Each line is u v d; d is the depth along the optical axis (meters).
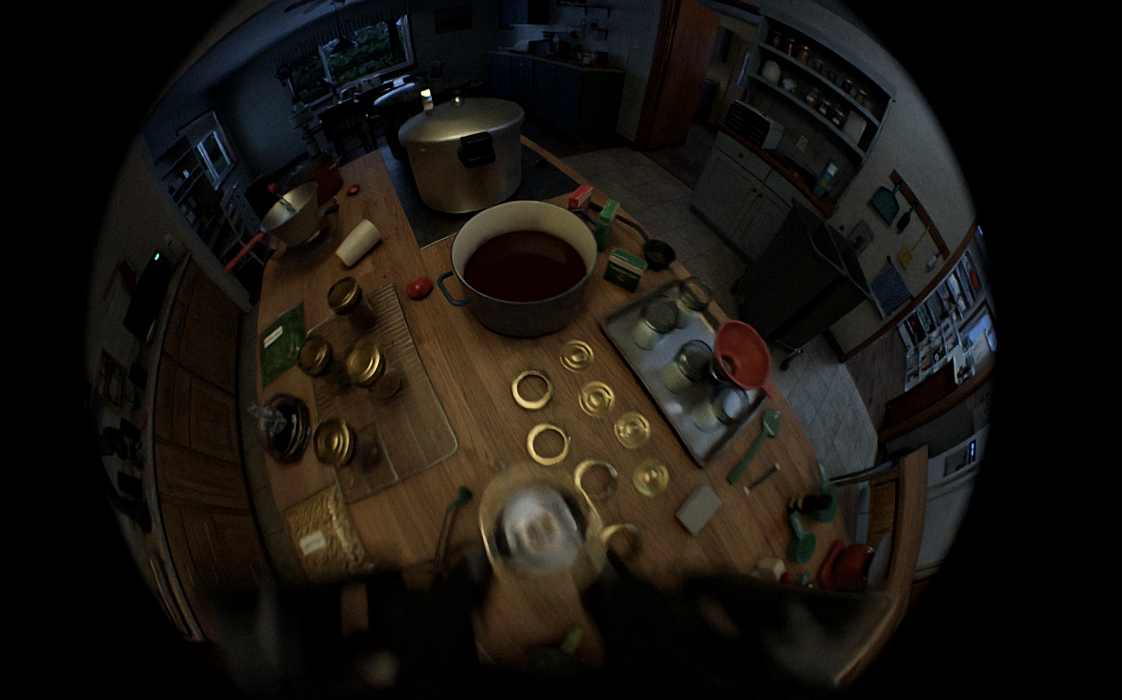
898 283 0.770
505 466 0.415
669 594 0.051
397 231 0.683
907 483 0.251
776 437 0.449
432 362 0.517
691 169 2.599
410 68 2.991
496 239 0.597
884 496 0.339
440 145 0.487
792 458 0.425
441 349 0.529
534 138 2.720
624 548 0.377
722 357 0.517
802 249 0.935
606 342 0.542
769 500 0.392
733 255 1.963
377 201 0.757
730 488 0.412
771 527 0.365
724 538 0.370
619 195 2.214
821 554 0.305
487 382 0.503
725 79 2.753
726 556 0.353
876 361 1.545
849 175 0.859
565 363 0.520
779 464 0.423
